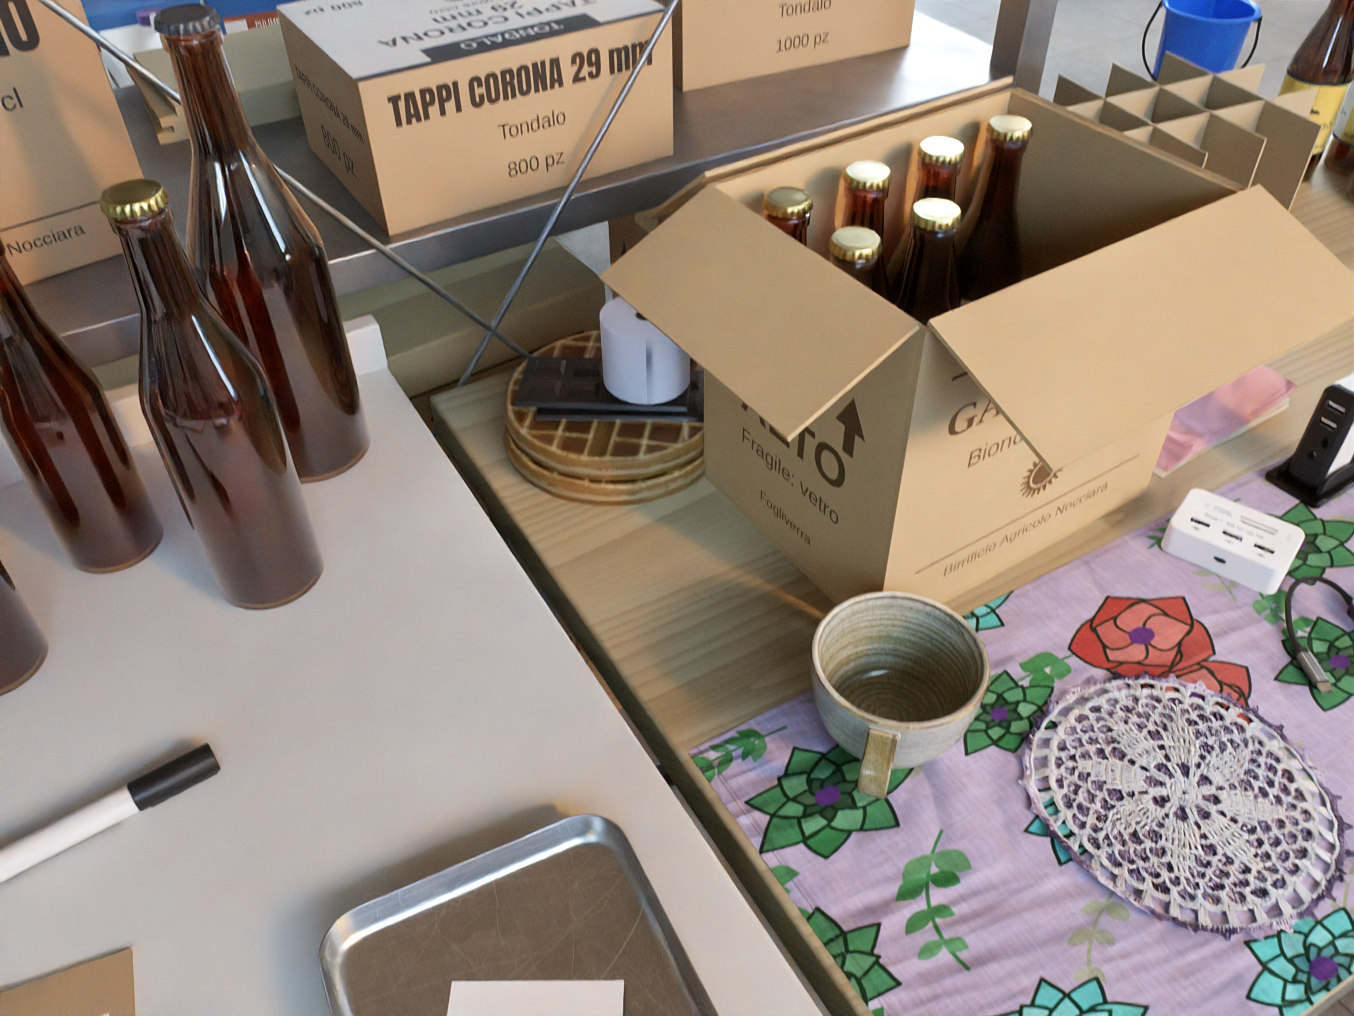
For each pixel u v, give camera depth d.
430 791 0.584
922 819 0.623
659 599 0.751
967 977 0.557
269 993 0.506
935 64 1.102
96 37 0.669
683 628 0.732
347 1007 0.499
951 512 0.681
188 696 0.633
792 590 0.756
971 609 0.741
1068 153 0.762
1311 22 3.897
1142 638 0.719
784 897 0.591
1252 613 0.734
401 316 1.043
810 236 0.756
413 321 1.036
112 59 2.371
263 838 0.565
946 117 0.763
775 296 0.610
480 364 1.057
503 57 0.826
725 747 0.661
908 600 0.661
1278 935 0.571
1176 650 0.711
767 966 0.513
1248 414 0.877
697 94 1.055
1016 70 1.074
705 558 0.780
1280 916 0.578
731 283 0.628
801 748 0.660
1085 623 0.729
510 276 1.094
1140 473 0.801
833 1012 0.576
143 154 0.975
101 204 0.522
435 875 0.527
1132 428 0.543
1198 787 0.632
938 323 0.556
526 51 0.833
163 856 0.558
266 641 0.663
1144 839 0.609
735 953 0.517
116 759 0.602
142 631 0.670
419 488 0.763
